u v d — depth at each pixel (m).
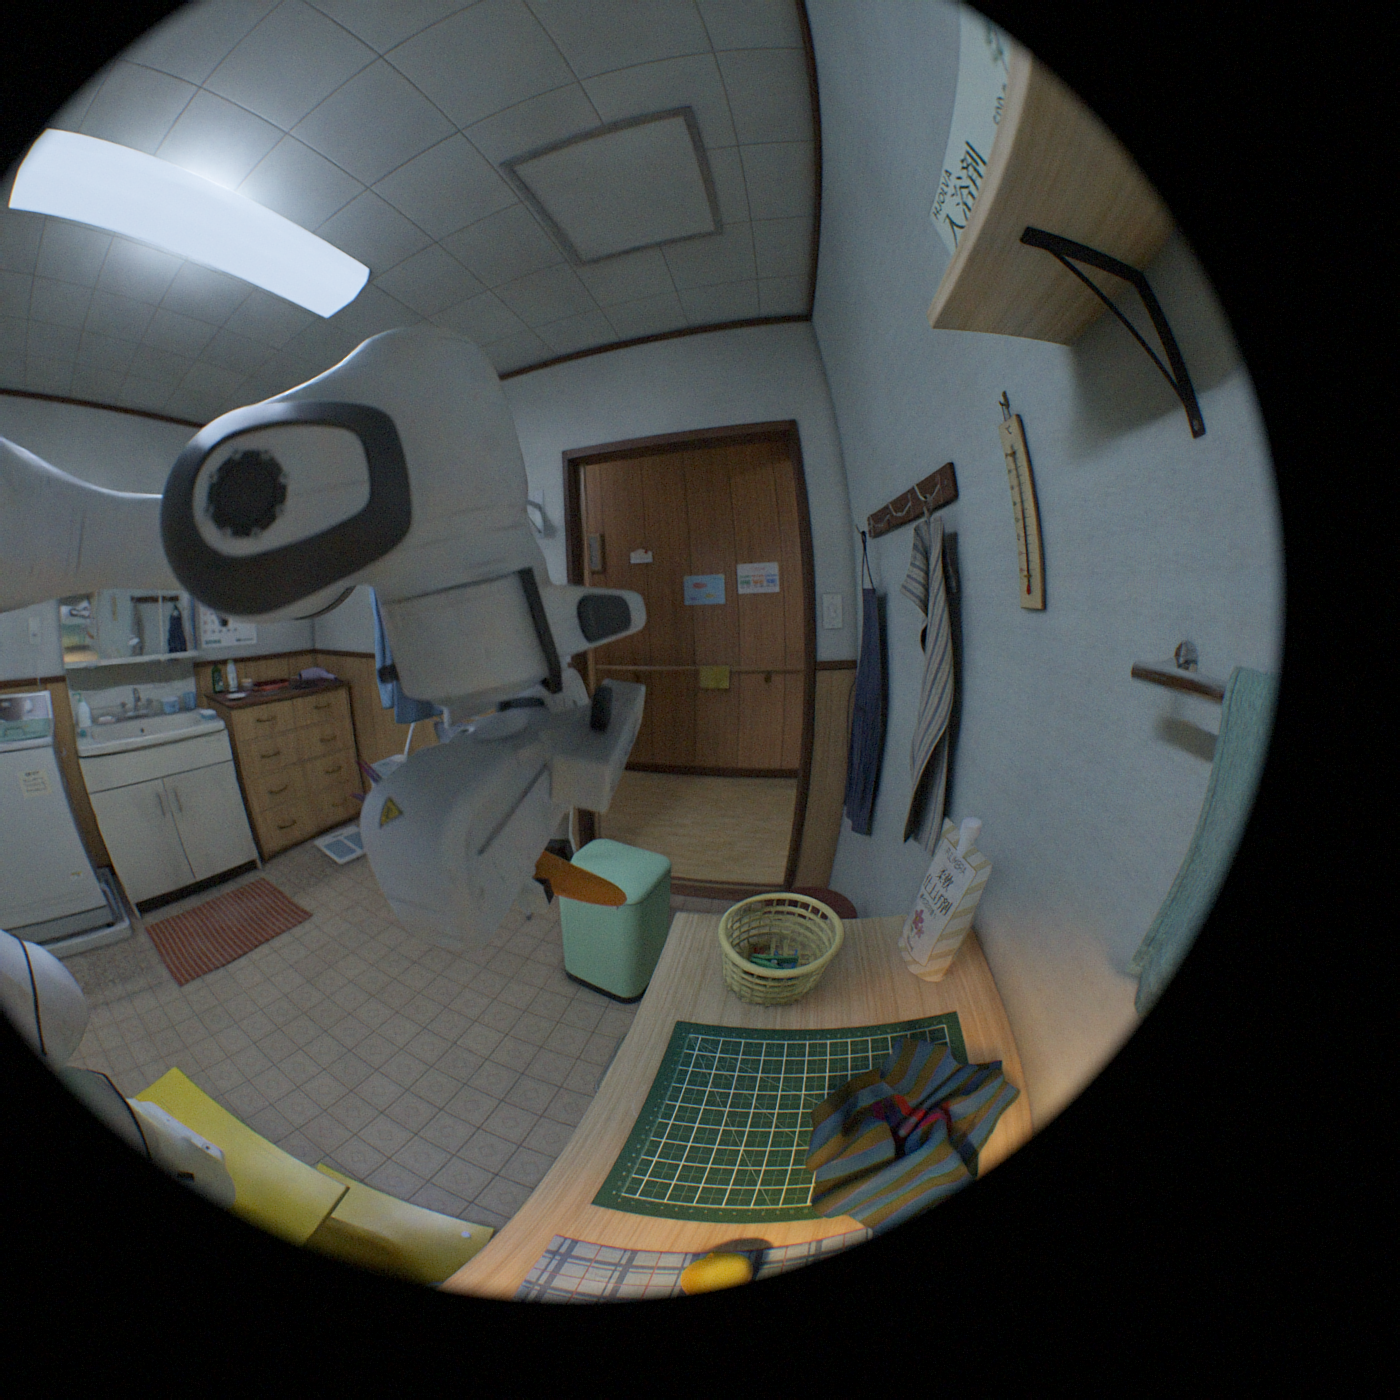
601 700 0.179
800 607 2.610
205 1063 0.342
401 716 1.511
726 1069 0.239
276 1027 0.639
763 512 2.700
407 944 1.235
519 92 0.476
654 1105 0.205
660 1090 0.225
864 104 0.261
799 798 1.388
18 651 0.744
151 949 0.682
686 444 1.602
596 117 0.562
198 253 0.597
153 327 0.862
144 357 0.992
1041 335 0.179
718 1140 0.144
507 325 1.488
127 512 0.164
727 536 2.805
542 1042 0.812
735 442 1.563
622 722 0.192
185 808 1.224
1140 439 0.109
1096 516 0.194
